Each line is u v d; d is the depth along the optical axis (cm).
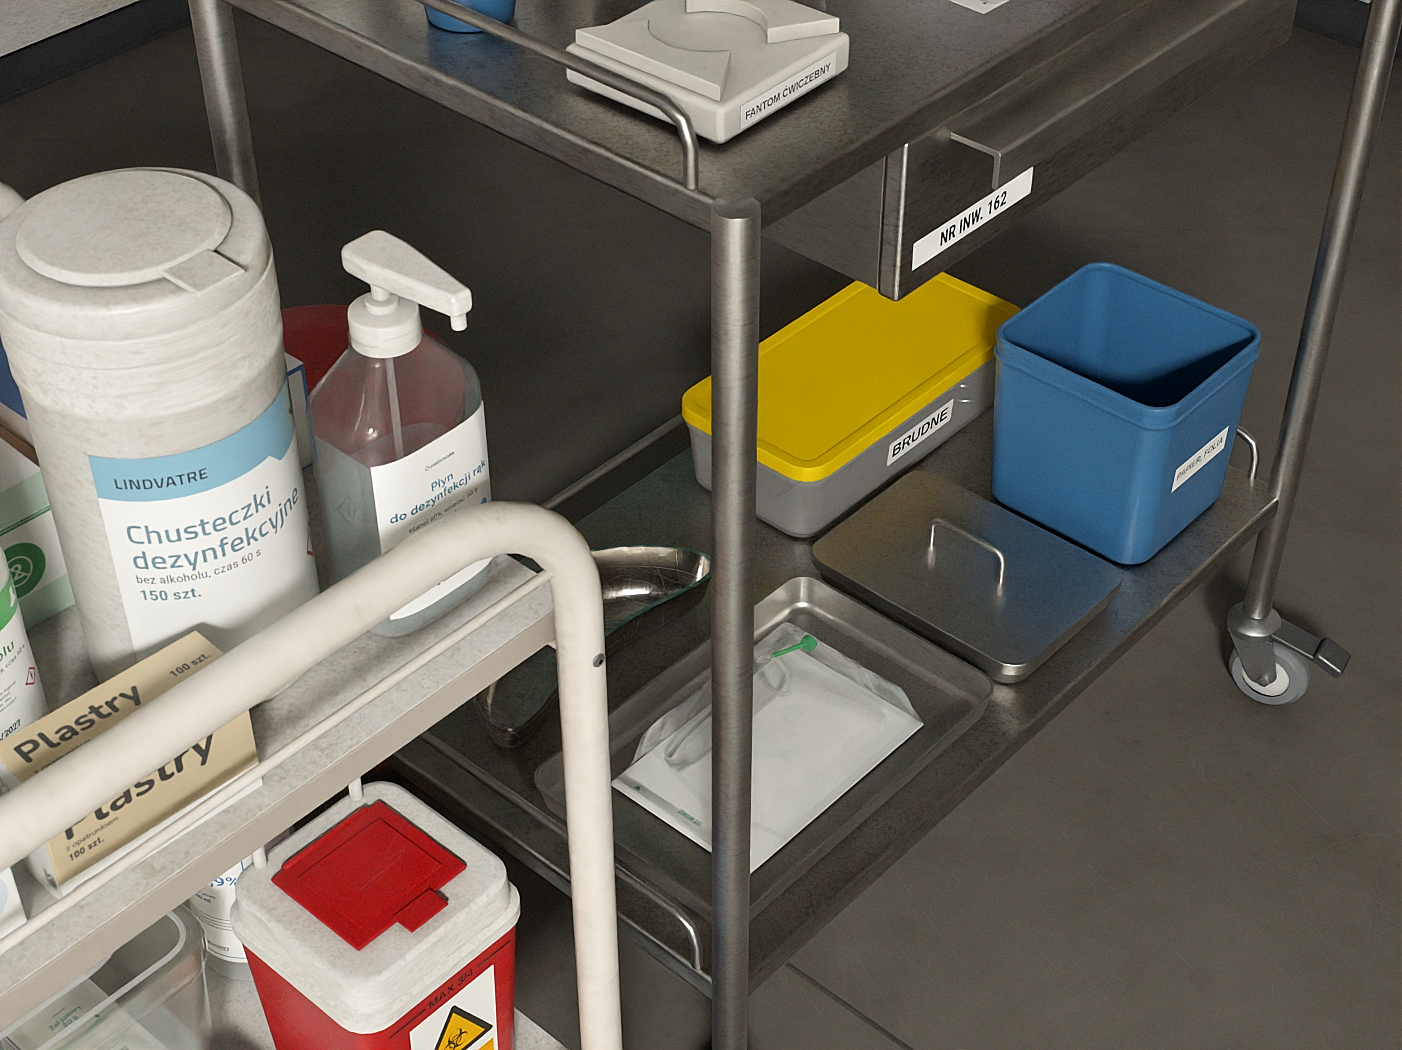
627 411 234.9
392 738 102.0
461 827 187.6
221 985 139.4
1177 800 189.8
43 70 292.2
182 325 87.9
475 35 119.4
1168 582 176.1
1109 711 198.5
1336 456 228.3
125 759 85.1
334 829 123.9
